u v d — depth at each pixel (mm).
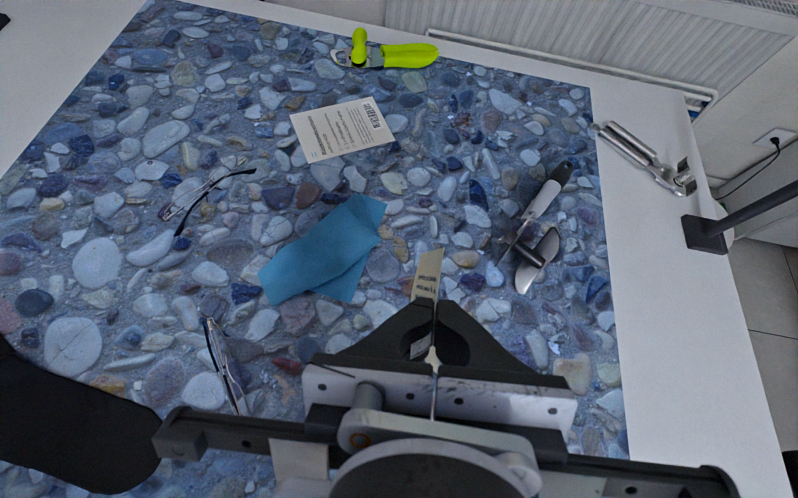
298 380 409
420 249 498
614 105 675
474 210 536
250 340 421
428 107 617
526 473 88
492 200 548
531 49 1128
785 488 418
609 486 104
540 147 606
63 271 431
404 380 110
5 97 530
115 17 627
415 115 606
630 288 509
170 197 489
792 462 546
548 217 546
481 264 498
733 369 474
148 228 467
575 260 518
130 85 565
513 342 456
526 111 640
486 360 135
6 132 505
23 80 547
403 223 513
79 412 370
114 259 444
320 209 507
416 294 234
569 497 97
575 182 582
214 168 517
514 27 1081
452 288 478
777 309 1425
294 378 409
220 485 359
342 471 90
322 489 94
